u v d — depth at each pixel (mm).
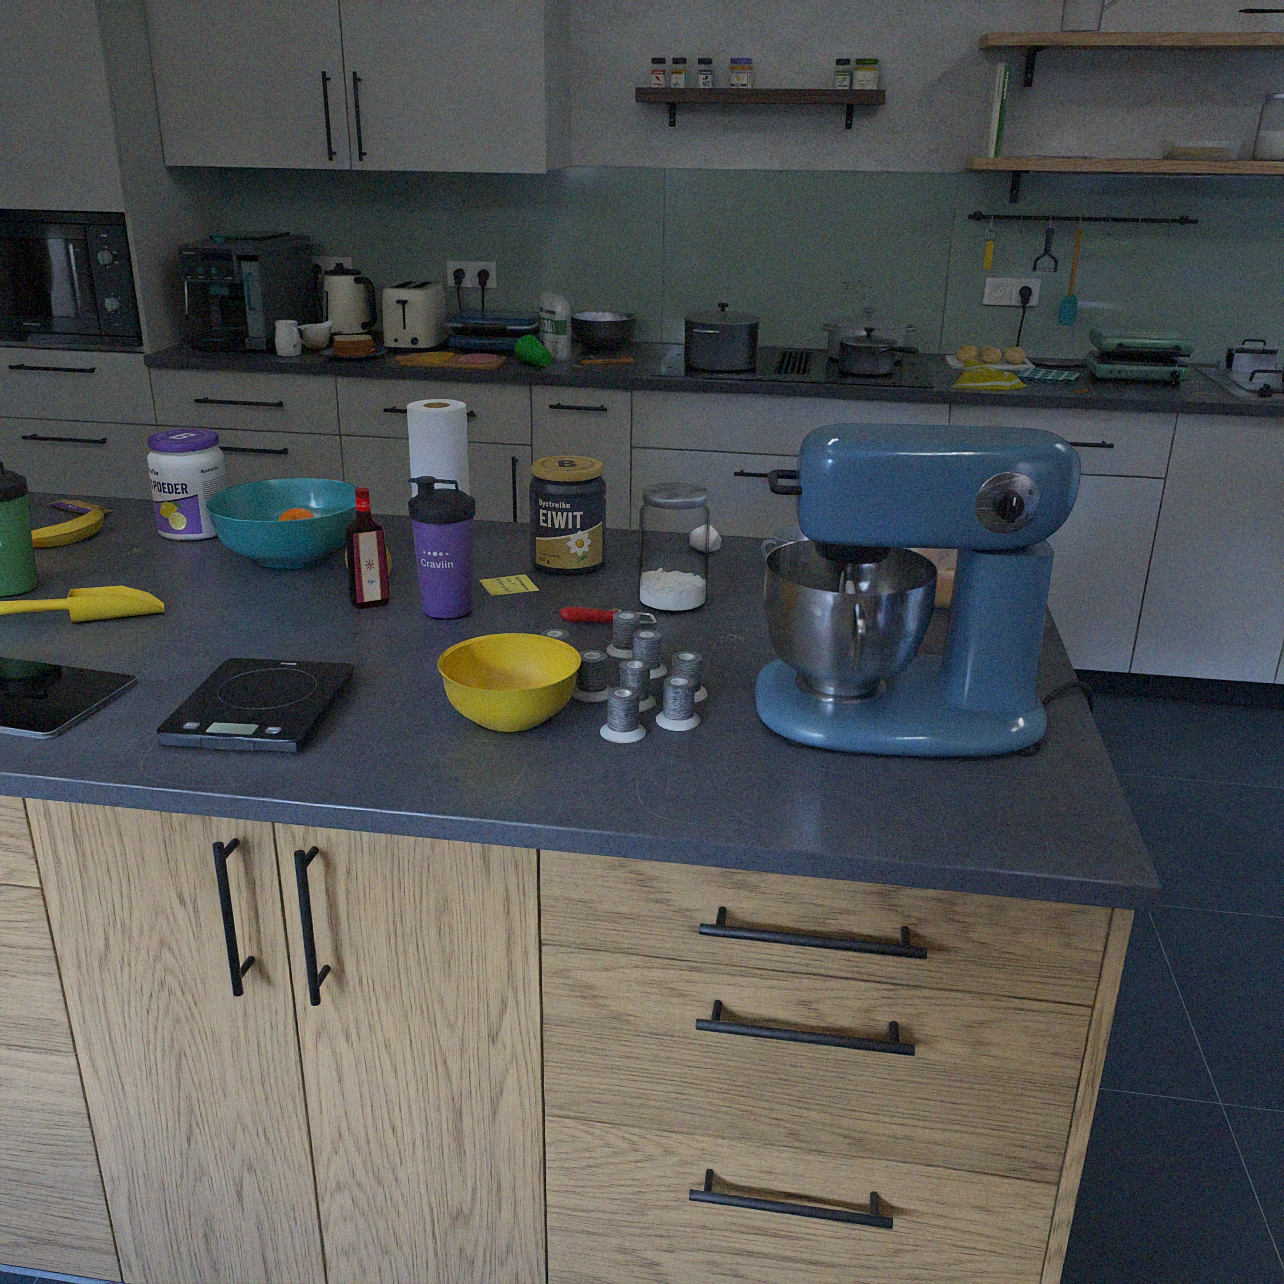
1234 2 3461
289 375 3701
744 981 1335
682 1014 1366
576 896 1328
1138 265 3751
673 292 4005
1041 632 1409
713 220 3900
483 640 1521
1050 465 1324
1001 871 1194
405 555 2031
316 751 1400
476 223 4023
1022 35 3381
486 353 3849
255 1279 1651
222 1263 1649
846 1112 1381
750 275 3946
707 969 1337
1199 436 3346
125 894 1430
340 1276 1622
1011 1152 1365
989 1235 1416
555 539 1924
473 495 3753
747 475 3546
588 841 1257
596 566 1962
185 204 3908
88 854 1416
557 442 3646
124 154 3561
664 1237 1500
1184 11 3488
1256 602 3493
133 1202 1631
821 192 3816
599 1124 1448
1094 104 3612
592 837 1254
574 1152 1471
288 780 1338
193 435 2076
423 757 1390
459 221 4029
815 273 3911
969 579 1398
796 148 3787
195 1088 1532
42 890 1451
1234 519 3415
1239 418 3311
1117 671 3637
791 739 1422
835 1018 1334
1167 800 3148
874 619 1360
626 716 1423
